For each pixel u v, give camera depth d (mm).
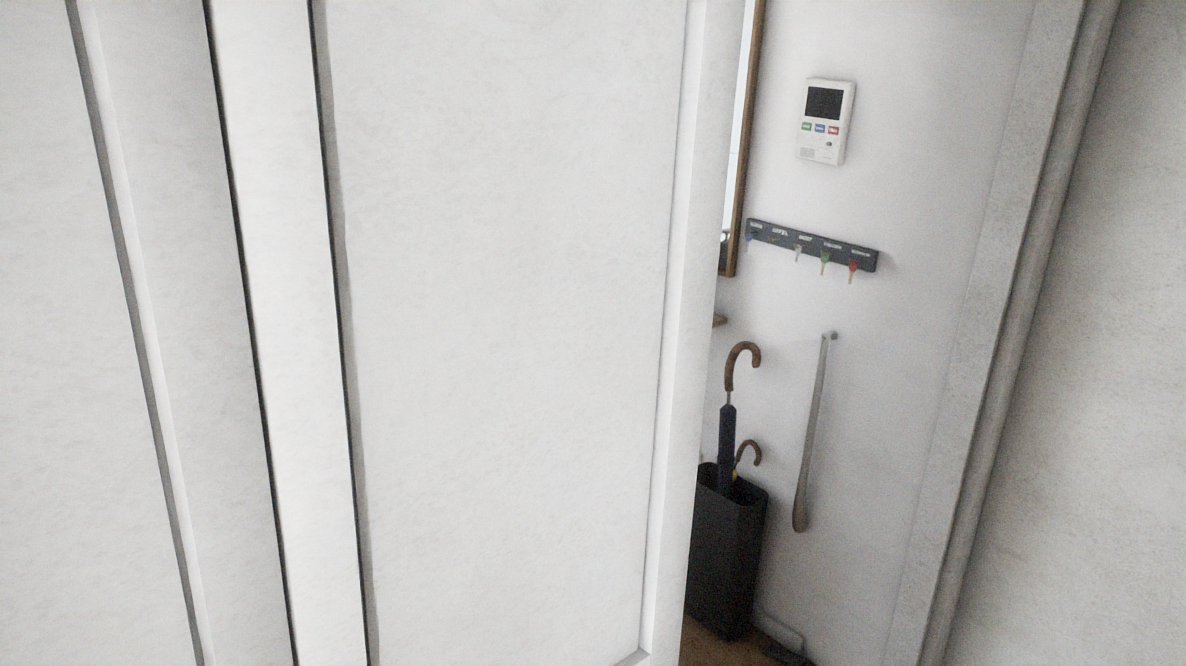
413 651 633
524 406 627
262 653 527
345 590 555
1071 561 1749
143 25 376
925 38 1655
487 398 599
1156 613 1646
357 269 497
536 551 690
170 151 399
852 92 1788
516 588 689
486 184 539
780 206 2014
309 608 540
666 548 798
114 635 472
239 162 421
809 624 2260
